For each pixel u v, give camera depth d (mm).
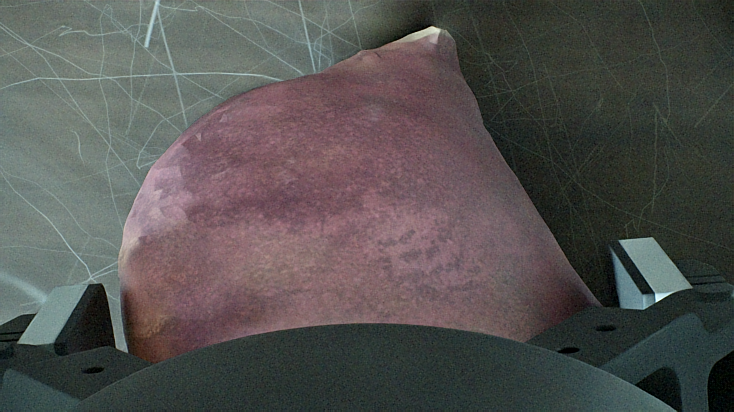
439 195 261
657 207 322
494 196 269
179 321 254
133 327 262
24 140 315
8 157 315
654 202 322
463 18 312
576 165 320
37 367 206
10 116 314
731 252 325
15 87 312
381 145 264
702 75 316
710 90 317
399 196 258
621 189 321
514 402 128
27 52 311
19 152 315
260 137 265
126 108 314
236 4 310
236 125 268
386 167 261
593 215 322
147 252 261
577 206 322
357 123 267
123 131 315
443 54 303
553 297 263
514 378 135
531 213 277
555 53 315
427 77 289
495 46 314
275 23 311
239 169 260
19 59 311
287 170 258
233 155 263
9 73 312
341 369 133
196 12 310
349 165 260
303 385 130
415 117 272
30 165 316
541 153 319
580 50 315
